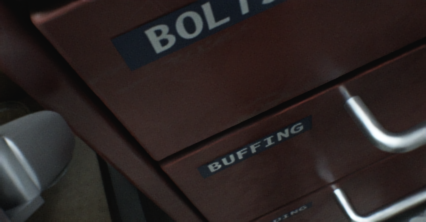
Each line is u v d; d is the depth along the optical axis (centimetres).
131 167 20.2
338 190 37.2
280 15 15.1
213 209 28.9
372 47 19.5
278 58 17.3
